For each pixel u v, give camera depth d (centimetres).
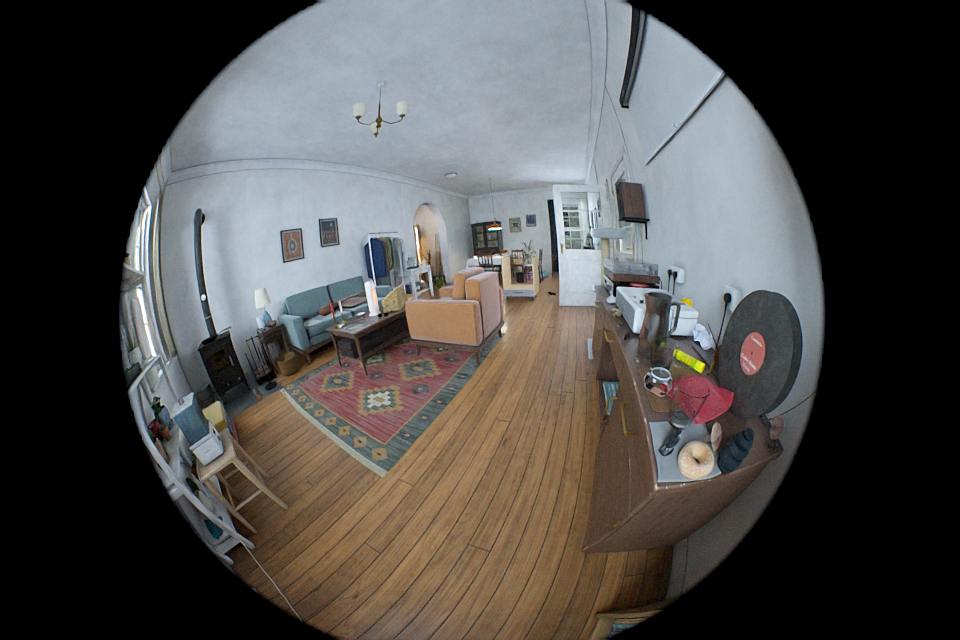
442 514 72.0
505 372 190.5
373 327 210.4
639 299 77.9
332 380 190.6
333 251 329.6
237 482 51.3
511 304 399.8
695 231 64.5
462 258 766.8
